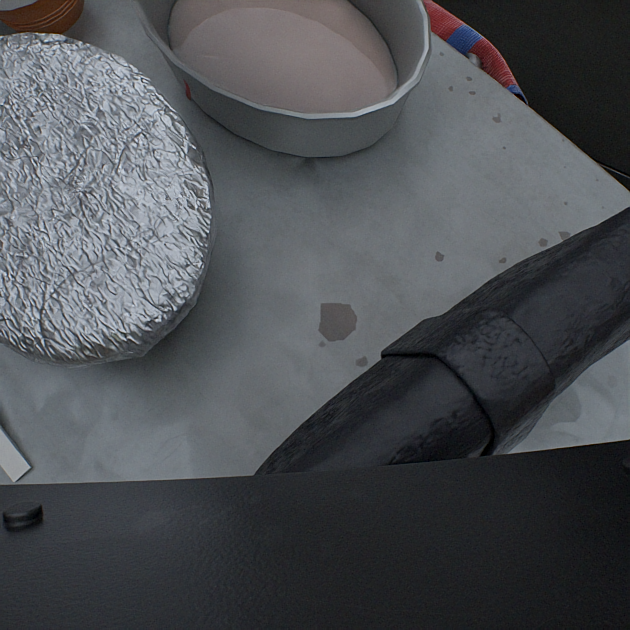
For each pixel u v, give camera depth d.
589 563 0.055
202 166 0.188
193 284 0.176
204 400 0.210
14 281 0.177
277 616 0.052
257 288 0.221
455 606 0.051
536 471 0.084
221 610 0.054
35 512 0.079
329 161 0.234
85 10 0.261
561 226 0.224
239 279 0.222
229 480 0.093
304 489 0.087
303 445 0.147
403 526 0.070
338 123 0.200
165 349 0.215
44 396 0.211
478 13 0.846
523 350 0.125
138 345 0.172
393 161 0.234
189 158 0.188
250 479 0.093
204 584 0.059
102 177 0.187
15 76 0.200
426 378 0.130
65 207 0.185
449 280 0.220
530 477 0.082
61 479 0.203
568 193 0.228
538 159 0.233
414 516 0.073
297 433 0.170
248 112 0.204
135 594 0.057
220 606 0.054
